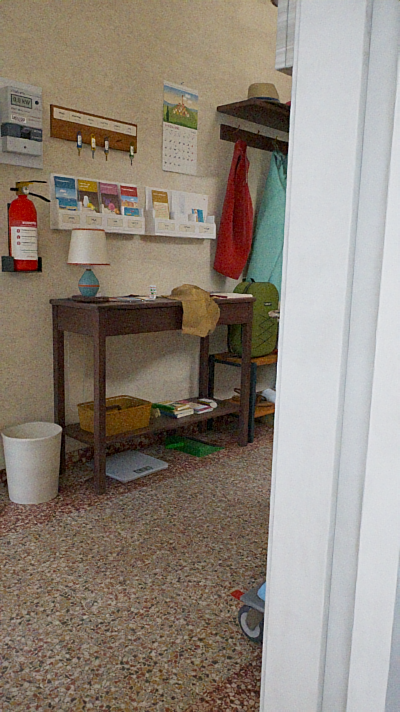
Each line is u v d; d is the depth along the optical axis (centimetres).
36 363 246.2
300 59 57.5
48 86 232.6
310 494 62.1
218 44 297.5
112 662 139.6
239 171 307.4
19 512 219.2
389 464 50.8
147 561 186.4
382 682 53.6
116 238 267.6
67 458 264.0
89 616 157.2
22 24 221.3
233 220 312.6
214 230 303.3
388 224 48.6
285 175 328.4
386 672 53.2
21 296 236.8
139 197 274.0
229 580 176.7
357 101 53.8
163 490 243.6
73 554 189.5
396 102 47.1
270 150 337.4
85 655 141.8
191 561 187.1
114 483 249.6
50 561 184.8
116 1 250.0
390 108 52.9
